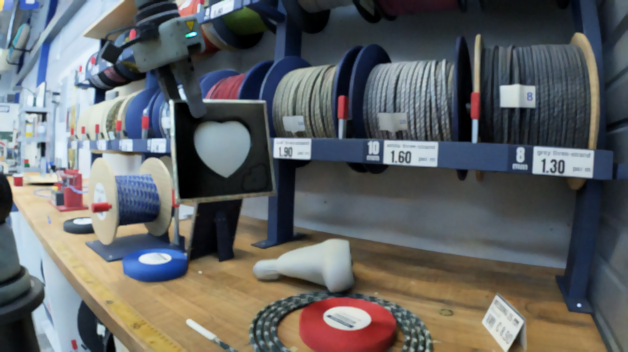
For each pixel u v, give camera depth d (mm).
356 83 620
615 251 393
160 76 415
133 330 374
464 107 602
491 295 538
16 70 7268
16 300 307
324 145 591
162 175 753
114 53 335
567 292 488
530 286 562
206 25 953
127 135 1173
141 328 383
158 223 774
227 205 737
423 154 490
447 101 554
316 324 407
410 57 867
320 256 561
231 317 454
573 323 392
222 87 888
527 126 460
